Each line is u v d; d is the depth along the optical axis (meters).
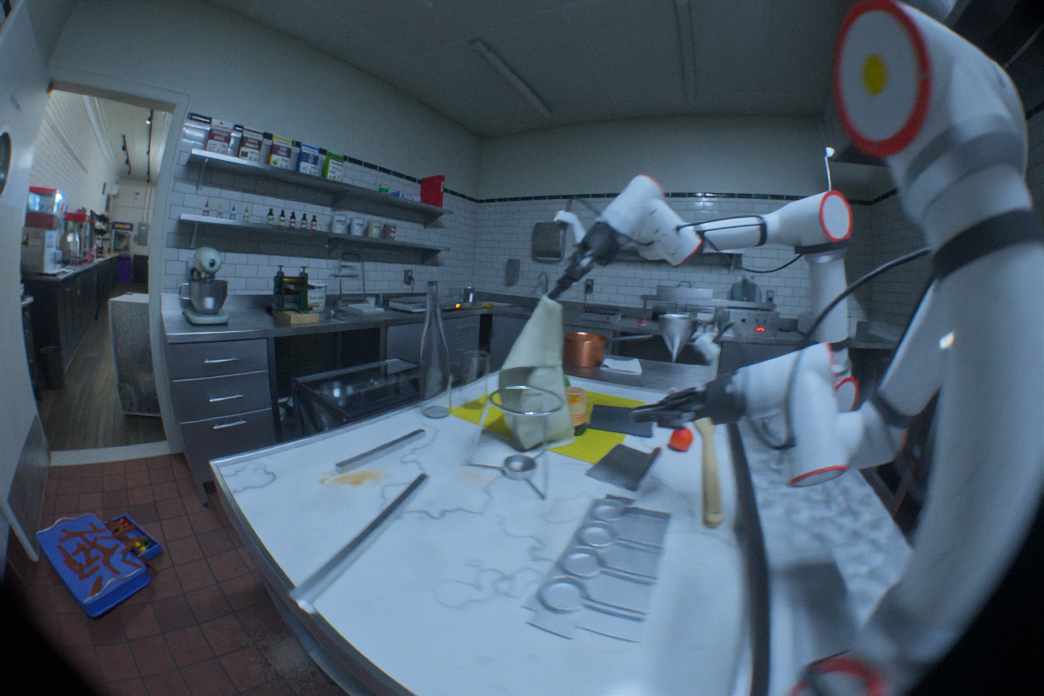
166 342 0.945
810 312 1.845
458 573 0.283
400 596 0.233
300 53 1.806
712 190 2.516
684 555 0.286
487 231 3.718
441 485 0.472
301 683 0.293
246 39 1.436
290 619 0.335
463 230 3.606
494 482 0.495
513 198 3.560
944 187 0.067
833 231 0.474
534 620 0.211
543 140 3.406
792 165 2.108
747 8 1.169
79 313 1.607
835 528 0.243
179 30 1.026
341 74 2.139
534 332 0.612
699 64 1.839
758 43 1.412
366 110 2.398
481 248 3.749
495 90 2.661
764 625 0.153
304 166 1.845
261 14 1.400
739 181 2.383
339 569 0.239
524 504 0.435
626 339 1.238
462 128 3.479
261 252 1.782
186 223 1.338
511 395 0.626
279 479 0.390
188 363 0.954
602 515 0.397
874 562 0.127
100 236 4.072
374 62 2.193
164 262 1.229
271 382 1.320
